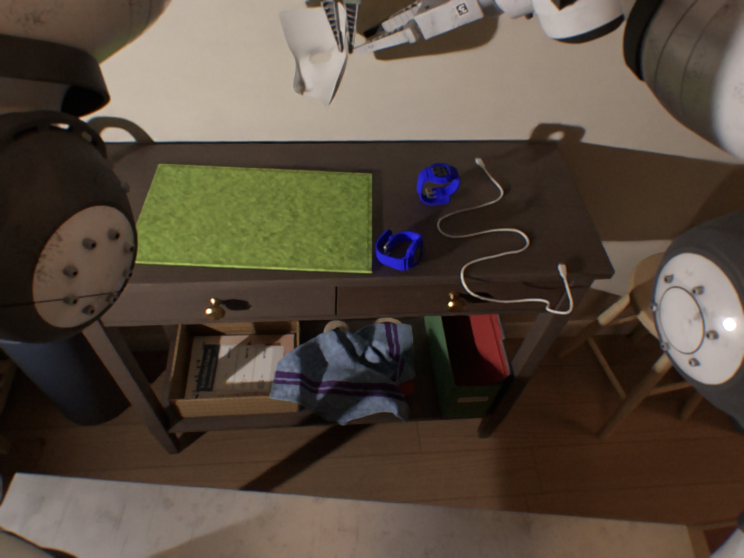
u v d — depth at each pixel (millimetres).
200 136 1056
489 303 987
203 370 1427
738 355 247
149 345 1638
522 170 1053
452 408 1349
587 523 794
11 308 249
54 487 788
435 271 886
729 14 298
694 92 320
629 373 1700
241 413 1364
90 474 1430
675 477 1504
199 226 915
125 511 773
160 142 1061
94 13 284
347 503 795
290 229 921
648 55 358
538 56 971
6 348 1177
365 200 974
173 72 945
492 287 947
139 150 1033
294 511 784
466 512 795
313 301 942
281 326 1505
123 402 1517
